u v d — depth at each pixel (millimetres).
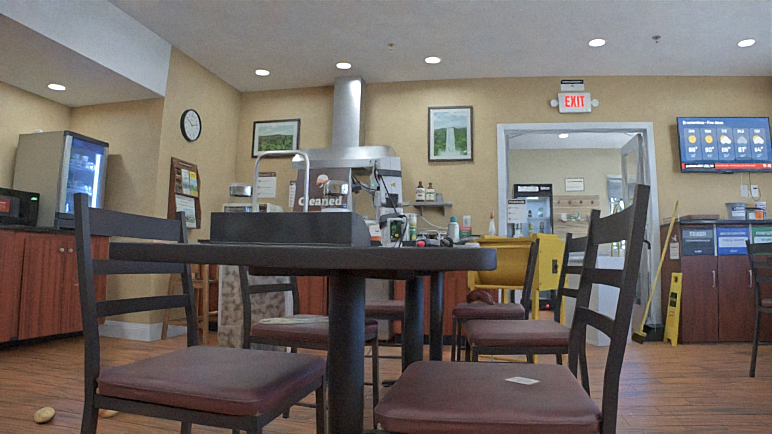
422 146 5019
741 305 3787
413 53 4432
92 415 890
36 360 2839
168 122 4156
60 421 1827
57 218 3527
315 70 4858
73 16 3035
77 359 2957
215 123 4941
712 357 3267
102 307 967
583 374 1593
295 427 1991
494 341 1627
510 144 7831
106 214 1039
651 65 4430
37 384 2321
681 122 4473
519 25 3812
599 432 729
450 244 836
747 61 4153
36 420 1763
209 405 840
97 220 1006
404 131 5074
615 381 729
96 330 924
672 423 1943
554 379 949
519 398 822
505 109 4912
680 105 4587
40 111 3946
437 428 764
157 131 4063
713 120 4414
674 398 2316
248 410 834
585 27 3772
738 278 3820
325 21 3816
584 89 4789
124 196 4047
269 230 694
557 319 1989
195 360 1077
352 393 971
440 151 4969
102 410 1900
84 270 928
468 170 4903
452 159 4924
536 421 737
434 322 2709
